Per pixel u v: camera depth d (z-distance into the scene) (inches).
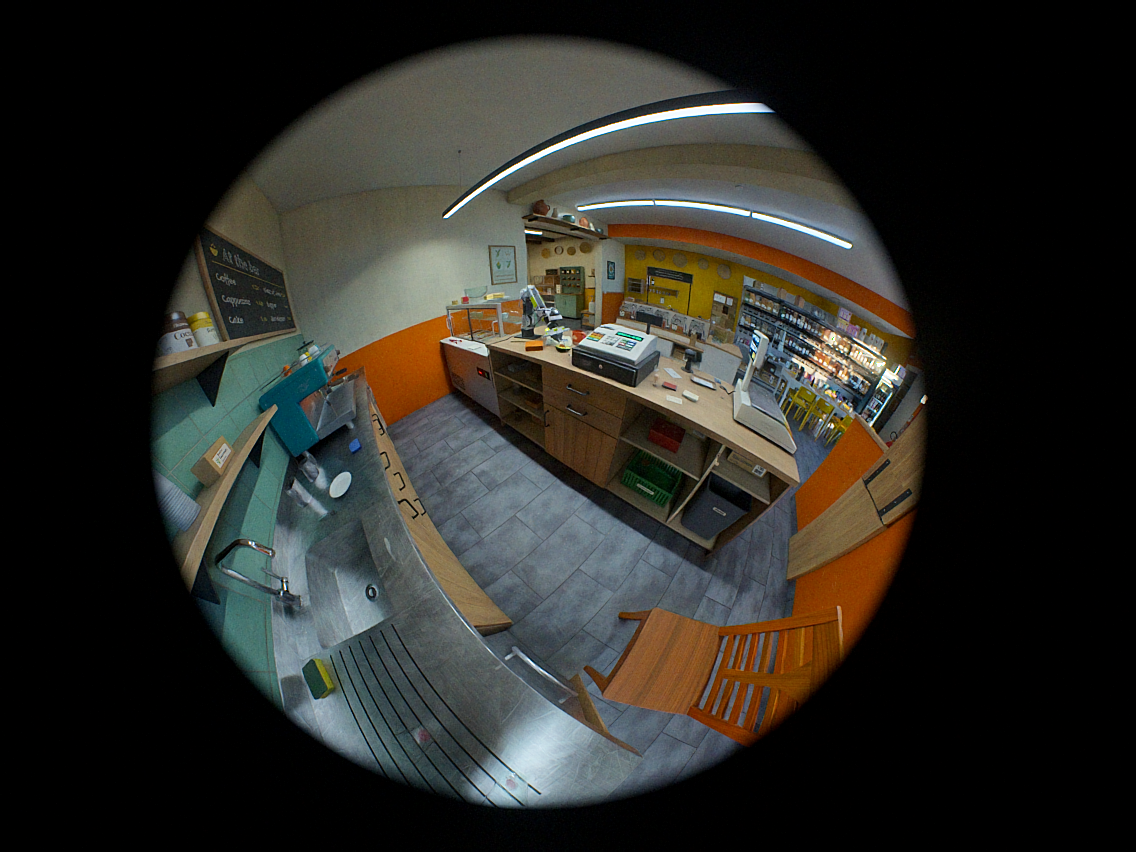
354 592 14.77
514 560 46.19
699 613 25.64
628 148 25.17
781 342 81.64
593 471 58.15
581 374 44.78
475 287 96.54
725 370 82.40
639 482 57.68
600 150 29.90
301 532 14.28
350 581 15.90
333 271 41.61
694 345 91.57
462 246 78.18
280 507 13.93
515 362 79.32
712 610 24.75
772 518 37.31
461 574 32.07
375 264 54.45
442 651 8.81
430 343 94.57
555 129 20.53
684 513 46.05
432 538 34.12
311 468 22.08
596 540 49.30
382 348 76.89
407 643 8.59
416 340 88.28
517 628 31.29
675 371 45.50
